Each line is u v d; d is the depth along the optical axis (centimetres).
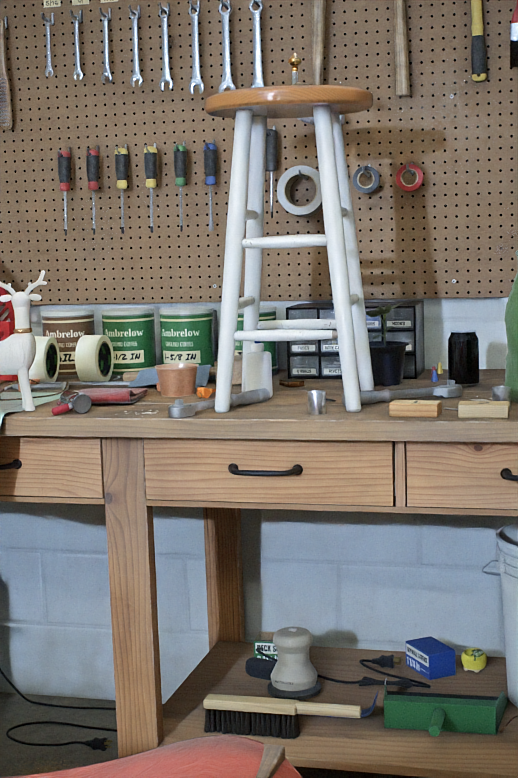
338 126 242.3
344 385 229.2
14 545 326.6
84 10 298.4
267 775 119.7
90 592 322.8
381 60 281.7
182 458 236.6
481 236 281.5
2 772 284.7
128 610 244.7
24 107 306.0
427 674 278.2
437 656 277.6
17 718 315.9
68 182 301.1
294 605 308.4
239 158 230.3
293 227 292.6
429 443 223.7
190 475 236.7
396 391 239.9
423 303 284.4
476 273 283.0
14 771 285.0
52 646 327.9
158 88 296.4
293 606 308.5
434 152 281.6
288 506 232.8
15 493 247.0
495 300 284.9
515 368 232.3
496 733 247.0
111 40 297.7
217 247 298.2
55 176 306.5
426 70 279.4
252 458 232.9
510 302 231.0
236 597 306.2
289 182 286.3
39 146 306.4
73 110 302.8
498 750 240.0
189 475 236.7
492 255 281.5
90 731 306.1
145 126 298.6
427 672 278.1
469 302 286.5
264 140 246.0
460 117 279.0
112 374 294.6
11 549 327.4
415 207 284.5
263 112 237.3
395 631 302.5
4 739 303.1
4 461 246.7
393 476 227.3
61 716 316.2
